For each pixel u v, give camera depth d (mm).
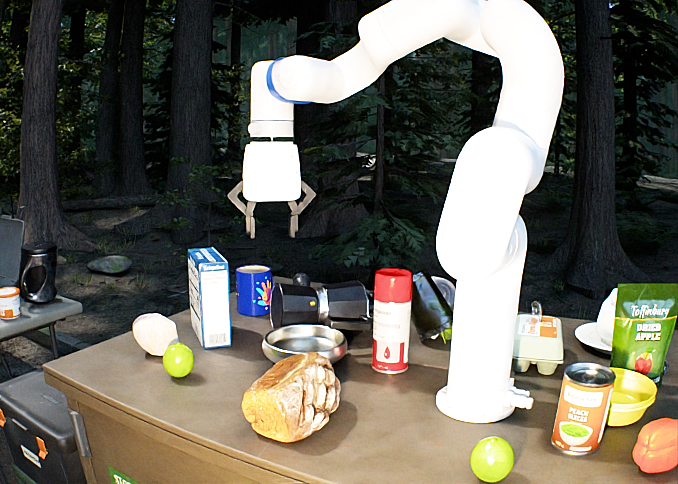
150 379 882
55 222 5938
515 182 634
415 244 3496
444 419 780
